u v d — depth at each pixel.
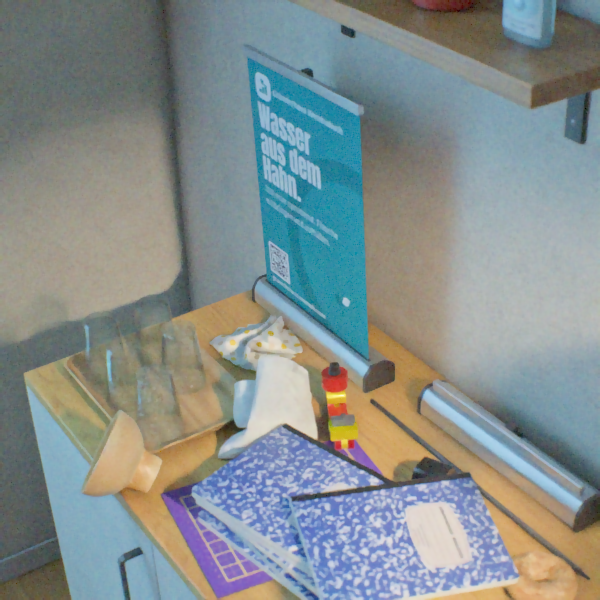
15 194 2.268
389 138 1.761
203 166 2.353
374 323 1.980
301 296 1.931
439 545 1.436
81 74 2.233
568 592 1.413
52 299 2.428
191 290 2.619
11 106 2.179
